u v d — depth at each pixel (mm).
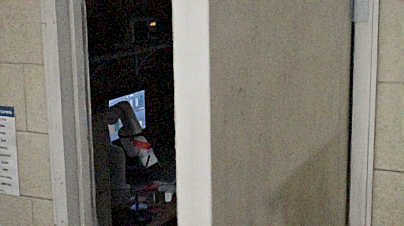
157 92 4475
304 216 1207
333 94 1363
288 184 1094
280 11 991
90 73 3761
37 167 1989
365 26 1474
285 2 1011
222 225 827
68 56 1906
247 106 884
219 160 803
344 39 1427
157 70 4454
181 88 773
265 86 948
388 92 1490
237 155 860
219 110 793
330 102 1342
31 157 1992
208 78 757
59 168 1937
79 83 1940
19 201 2047
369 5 1462
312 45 1179
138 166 3932
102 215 2840
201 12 745
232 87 828
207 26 746
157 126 4509
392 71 1478
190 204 797
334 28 1332
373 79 1488
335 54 1356
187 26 755
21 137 1995
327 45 1285
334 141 1402
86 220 2022
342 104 1453
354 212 1565
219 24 775
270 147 990
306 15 1128
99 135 2776
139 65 4179
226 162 826
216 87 779
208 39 749
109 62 3927
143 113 4158
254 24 888
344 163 1517
